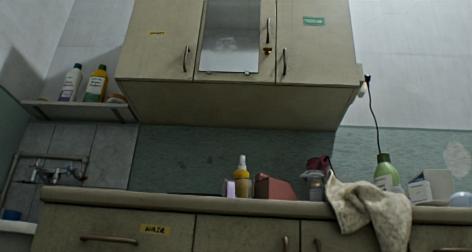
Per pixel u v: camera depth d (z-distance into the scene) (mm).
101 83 1602
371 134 1532
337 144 1518
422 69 1677
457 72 1660
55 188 856
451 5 1860
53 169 1422
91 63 1788
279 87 1252
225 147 1537
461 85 1626
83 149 1555
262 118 1474
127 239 775
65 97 1567
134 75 1271
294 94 1287
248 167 1490
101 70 1639
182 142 1558
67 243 811
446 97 1600
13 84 1522
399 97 1611
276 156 1506
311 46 1294
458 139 1500
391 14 1847
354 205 797
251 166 1491
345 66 1246
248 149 1528
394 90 1630
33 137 1594
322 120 1453
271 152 1516
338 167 1470
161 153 1538
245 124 1535
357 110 1591
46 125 1620
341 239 788
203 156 1522
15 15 1510
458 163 1450
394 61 1706
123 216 836
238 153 1521
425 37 1766
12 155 1532
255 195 919
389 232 732
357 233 792
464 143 1490
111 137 1576
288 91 1271
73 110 1544
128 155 1531
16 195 1468
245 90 1285
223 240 800
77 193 846
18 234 956
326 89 1242
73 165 1521
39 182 1491
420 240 777
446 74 1658
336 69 1242
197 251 791
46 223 835
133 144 1555
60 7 1865
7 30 1464
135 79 1272
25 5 1573
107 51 1819
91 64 1785
